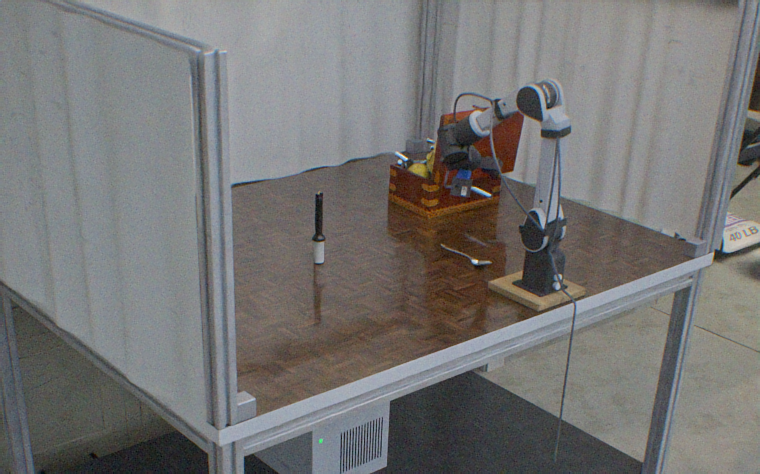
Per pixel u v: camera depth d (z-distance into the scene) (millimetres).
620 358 4190
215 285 1754
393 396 2161
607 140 2890
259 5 2848
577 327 2479
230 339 1819
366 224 2798
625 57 2772
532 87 2225
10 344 2699
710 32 2577
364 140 3277
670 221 2830
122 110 1765
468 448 3122
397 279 2492
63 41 1845
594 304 2468
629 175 2863
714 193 2622
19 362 2962
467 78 3218
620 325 4452
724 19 2531
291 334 2223
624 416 3798
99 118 1865
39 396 3045
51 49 1913
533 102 2234
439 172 2761
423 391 3408
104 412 3210
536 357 4172
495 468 3035
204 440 1973
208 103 1612
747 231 5215
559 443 3164
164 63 1623
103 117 1852
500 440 3167
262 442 1977
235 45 2867
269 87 2967
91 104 1864
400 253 2632
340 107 3154
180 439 3109
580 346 4269
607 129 2883
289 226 2766
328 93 3111
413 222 2824
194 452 3051
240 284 2435
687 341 2827
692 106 2675
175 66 1600
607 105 2867
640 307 4583
